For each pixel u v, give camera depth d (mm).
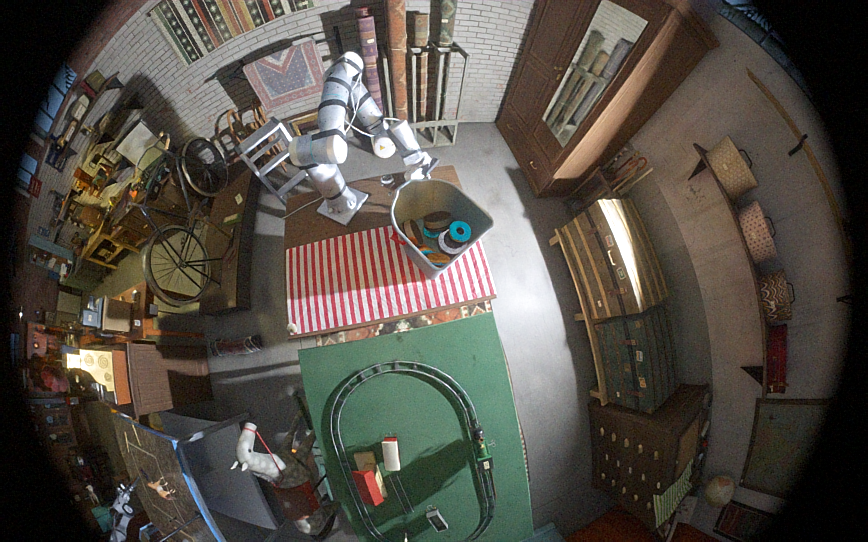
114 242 1101
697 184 721
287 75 1002
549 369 1551
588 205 1800
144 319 792
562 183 1777
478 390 830
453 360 860
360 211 1001
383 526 617
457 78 1640
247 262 1621
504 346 1593
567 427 1413
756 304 383
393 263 937
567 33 783
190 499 392
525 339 1612
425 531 618
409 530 617
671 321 1123
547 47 1022
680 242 979
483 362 862
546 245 1842
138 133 638
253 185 1772
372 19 790
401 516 643
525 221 1896
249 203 1706
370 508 648
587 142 1214
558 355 1584
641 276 1055
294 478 715
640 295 1014
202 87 823
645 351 964
